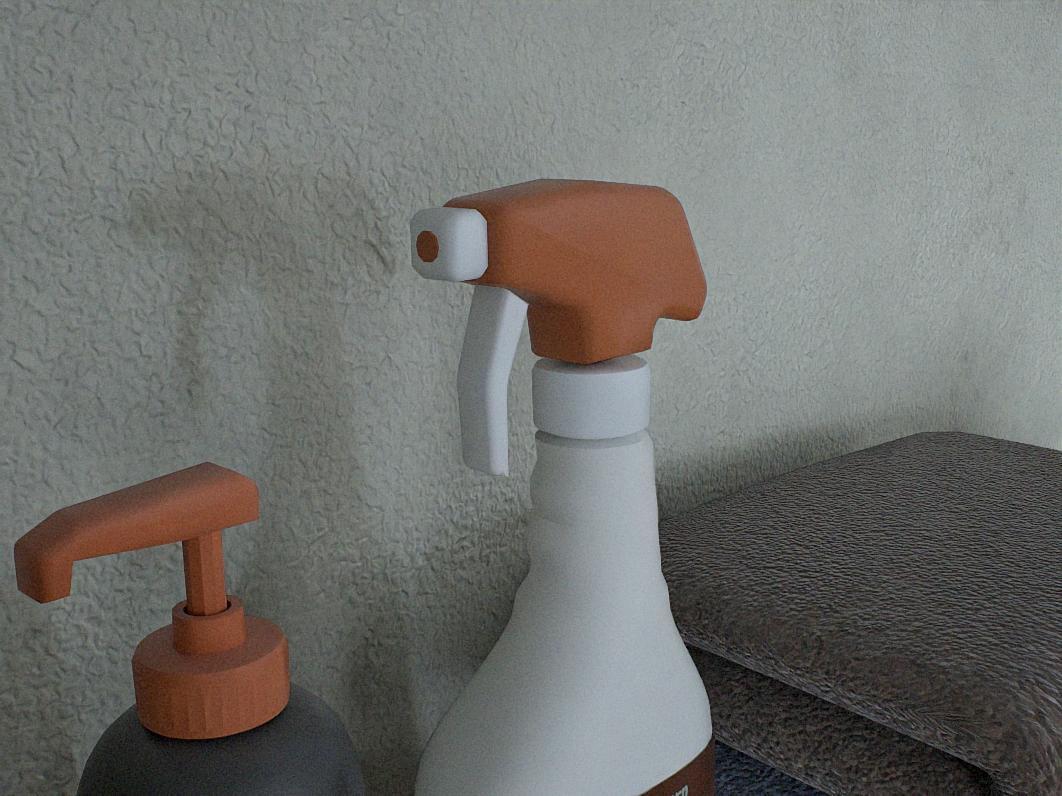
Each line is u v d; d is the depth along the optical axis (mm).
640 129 546
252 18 403
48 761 391
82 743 398
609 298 346
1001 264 821
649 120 549
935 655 390
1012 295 839
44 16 356
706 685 453
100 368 384
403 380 471
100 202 376
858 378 711
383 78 444
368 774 487
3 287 359
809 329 667
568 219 330
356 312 450
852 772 402
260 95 410
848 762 404
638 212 350
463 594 510
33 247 364
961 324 792
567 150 516
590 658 357
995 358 835
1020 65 798
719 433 622
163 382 400
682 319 377
